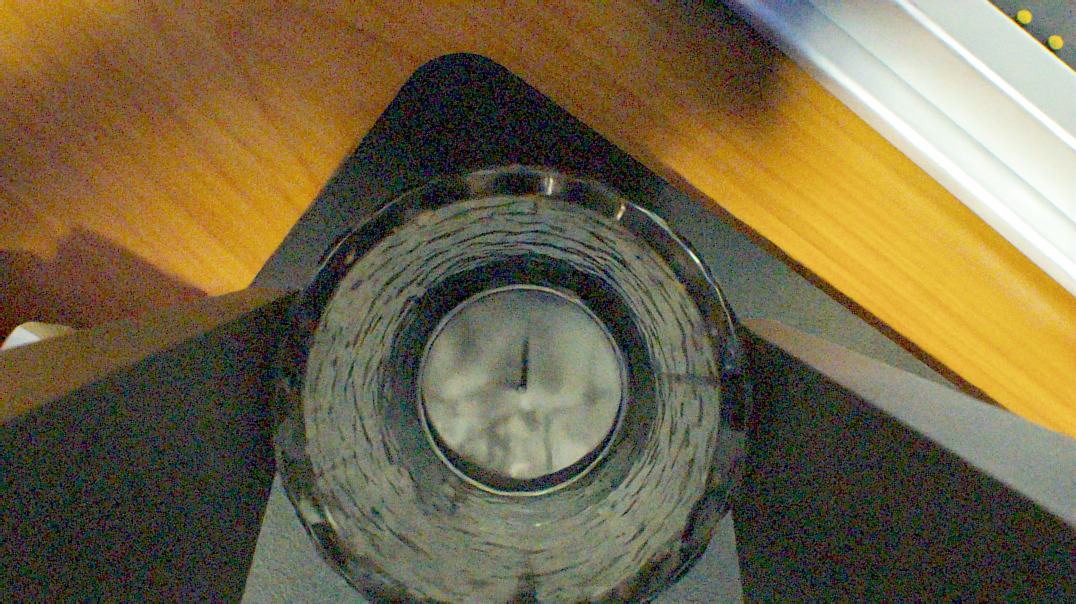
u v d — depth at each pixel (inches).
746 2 6.17
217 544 3.02
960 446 1.99
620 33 6.57
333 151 6.54
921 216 6.44
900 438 2.20
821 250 6.44
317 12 6.62
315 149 6.55
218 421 2.95
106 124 6.58
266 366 3.49
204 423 2.81
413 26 6.60
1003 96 5.37
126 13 6.64
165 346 2.49
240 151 6.55
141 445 2.33
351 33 6.60
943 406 2.42
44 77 6.62
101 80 6.61
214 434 2.92
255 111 6.57
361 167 6.37
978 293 6.40
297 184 6.53
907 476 2.14
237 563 3.26
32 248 6.53
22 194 6.56
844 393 2.58
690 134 6.51
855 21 5.85
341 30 6.60
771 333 3.59
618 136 6.52
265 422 3.53
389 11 6.61
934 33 5.37
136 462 2.31
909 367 6.22
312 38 6.60
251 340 3.27
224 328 2.95
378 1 6.62
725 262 6.29
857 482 2.44
